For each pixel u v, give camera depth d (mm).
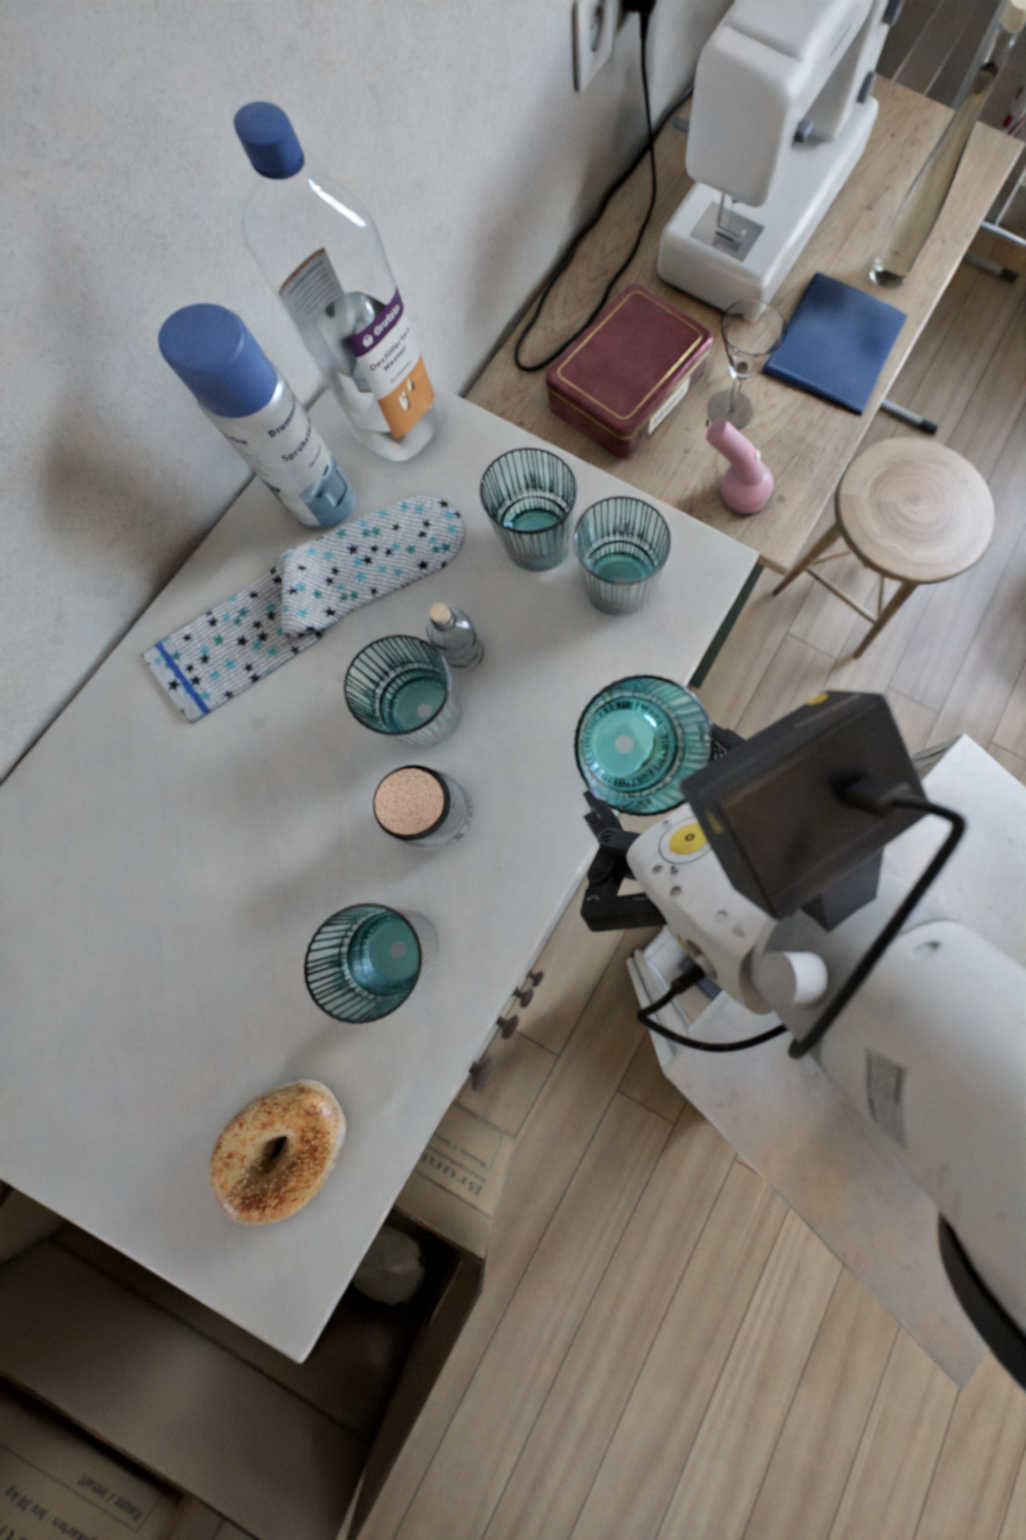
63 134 410
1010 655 1681
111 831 565
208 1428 900
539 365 923
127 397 517
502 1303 1312
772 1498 1270
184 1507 920
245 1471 879
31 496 491
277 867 566
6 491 475
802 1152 608
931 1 1686
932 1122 184
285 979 546
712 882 286
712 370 944
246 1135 491
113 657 598
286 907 559
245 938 552
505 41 688
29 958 540
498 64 694
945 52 1750
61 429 486
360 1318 1174
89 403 494
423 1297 1296
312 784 583
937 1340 582
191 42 446
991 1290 191
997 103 1785
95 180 434
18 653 542
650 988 990
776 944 253
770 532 891
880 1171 608
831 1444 1293
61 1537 760
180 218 489
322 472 573
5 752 577
